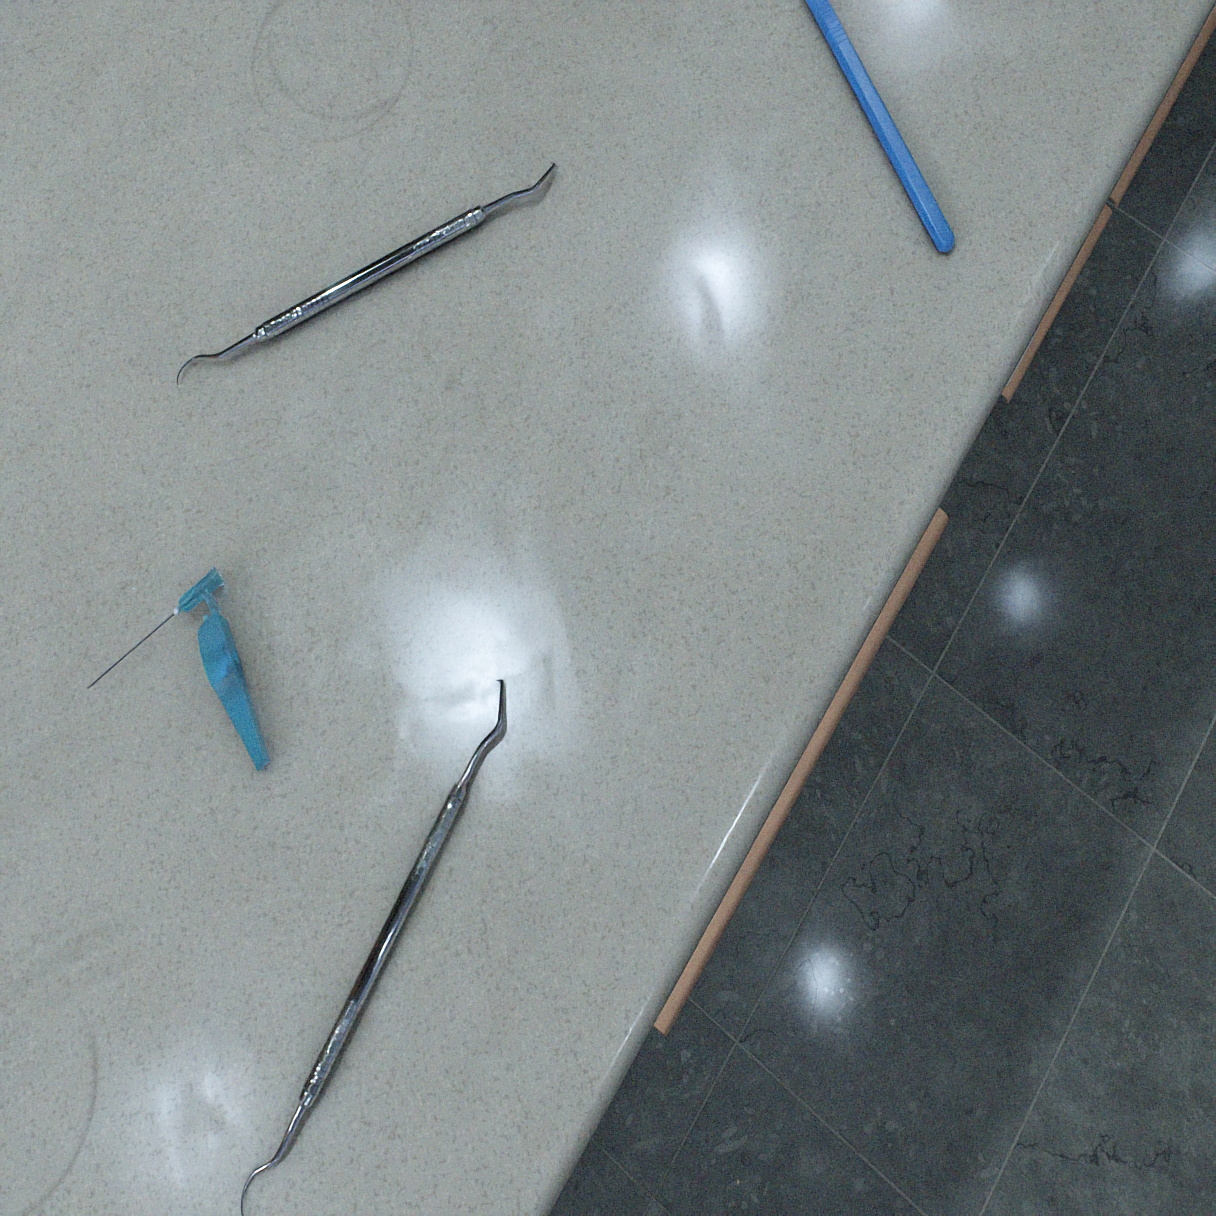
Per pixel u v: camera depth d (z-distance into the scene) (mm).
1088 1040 1208
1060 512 1357
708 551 395
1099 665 1308
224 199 441
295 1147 352
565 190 434
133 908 373
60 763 387
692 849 370
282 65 455
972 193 425
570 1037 357
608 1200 1191
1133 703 1295
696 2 453
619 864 369
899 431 403
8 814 383
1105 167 426
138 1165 353
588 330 419
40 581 404
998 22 444
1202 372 1393
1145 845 1255
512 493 404
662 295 421
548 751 380
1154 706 1293
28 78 459
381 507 405
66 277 435
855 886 1259
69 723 390
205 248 435
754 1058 1220
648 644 388
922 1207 1175
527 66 449
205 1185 351
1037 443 1380
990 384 407
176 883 375
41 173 448
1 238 441
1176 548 1339
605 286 423
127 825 380
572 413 411
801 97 440
